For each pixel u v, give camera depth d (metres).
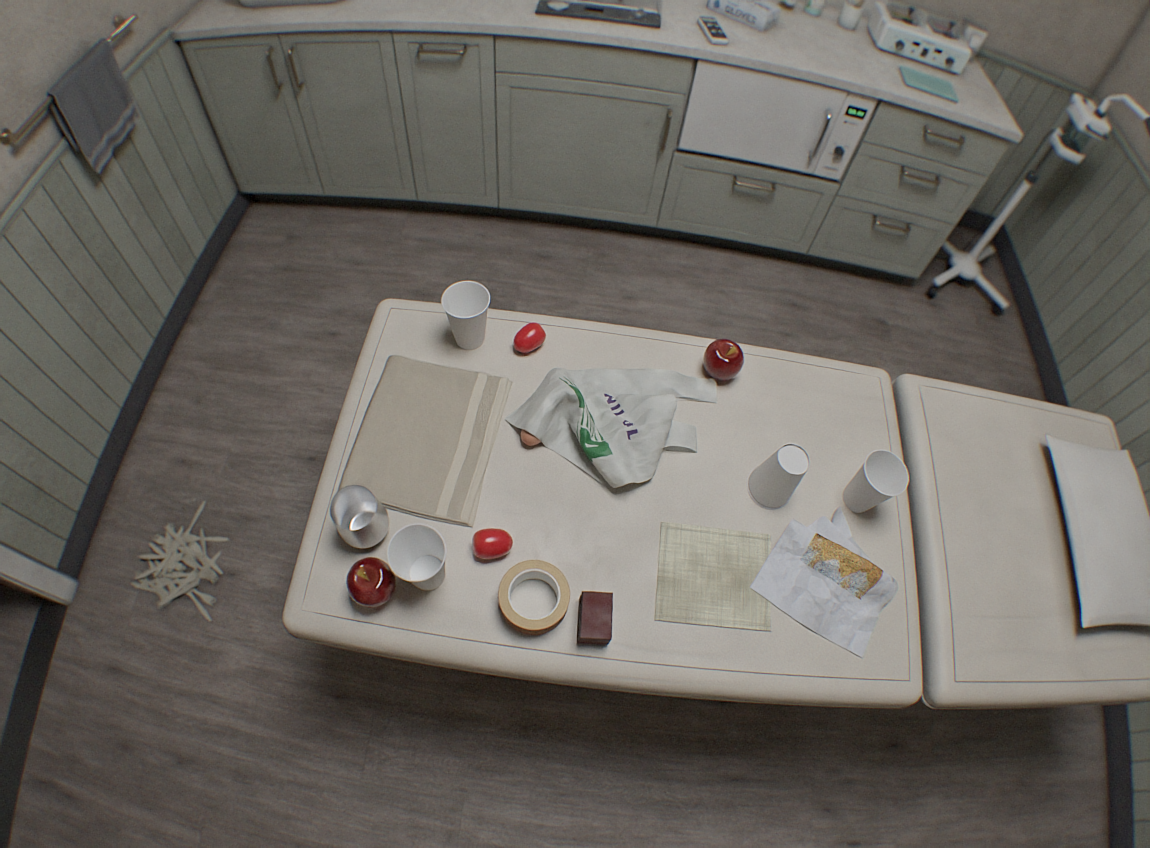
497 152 2.035
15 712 1.414
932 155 1.730
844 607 1.001
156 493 1.775
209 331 2.068
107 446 1.729
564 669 0.950
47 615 1.562
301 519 1.772
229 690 1.529
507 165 2.060
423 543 0.969
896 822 1.443
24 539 1.382
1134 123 1.593
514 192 2.174
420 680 1.587
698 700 1.598
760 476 1.055
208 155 1.990
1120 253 1.720
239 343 2.048
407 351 1.199
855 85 1.568
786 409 1.183
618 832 1.432
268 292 2.158
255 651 1.585
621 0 1.658
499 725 1.546
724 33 1.589
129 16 1.385
